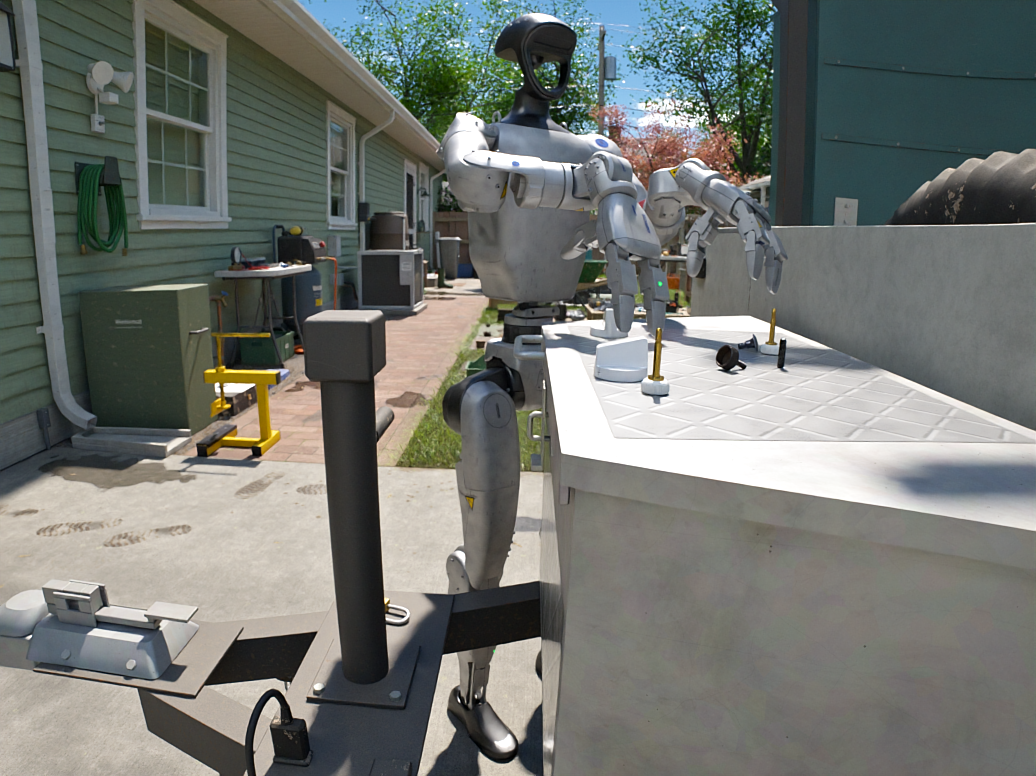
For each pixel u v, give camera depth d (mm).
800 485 309
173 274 3778
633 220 727
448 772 1054
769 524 322
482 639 915
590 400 477
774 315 673
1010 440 376
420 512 2171
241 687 1251
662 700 375
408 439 2952
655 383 490
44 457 2548
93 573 1652
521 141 939
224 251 4476
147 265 3491
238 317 4395
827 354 692
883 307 666
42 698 1155
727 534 335
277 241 5151
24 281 2497
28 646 717
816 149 1078
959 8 996
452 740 1135
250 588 1646
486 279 1048
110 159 2825
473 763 1077
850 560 303
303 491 2321
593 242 785
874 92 1043
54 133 2604
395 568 1791
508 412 1006
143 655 704
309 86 6030
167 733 683
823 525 296
